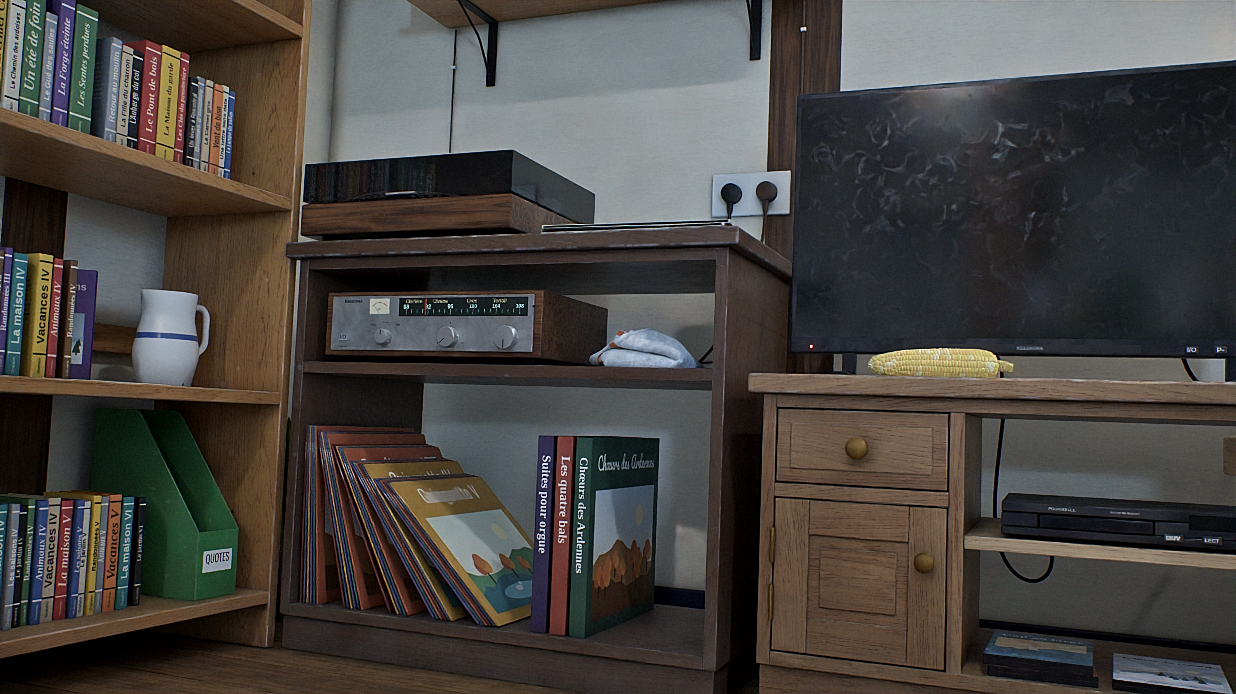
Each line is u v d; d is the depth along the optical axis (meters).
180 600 1.738
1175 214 1.537
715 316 1.596
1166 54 1.825
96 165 1.607
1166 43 1.826
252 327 1.926
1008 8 1.932
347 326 1.868
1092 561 1.808
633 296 2.175
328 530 1.897
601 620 1.719
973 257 1.636
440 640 1.743
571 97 2.266
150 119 1.691
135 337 1.780
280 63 1.948
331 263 1.880
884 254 1.687
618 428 2.165
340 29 2.520
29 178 1.721
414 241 1.792
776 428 1.551
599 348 1.944
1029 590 1.843
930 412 1.525
